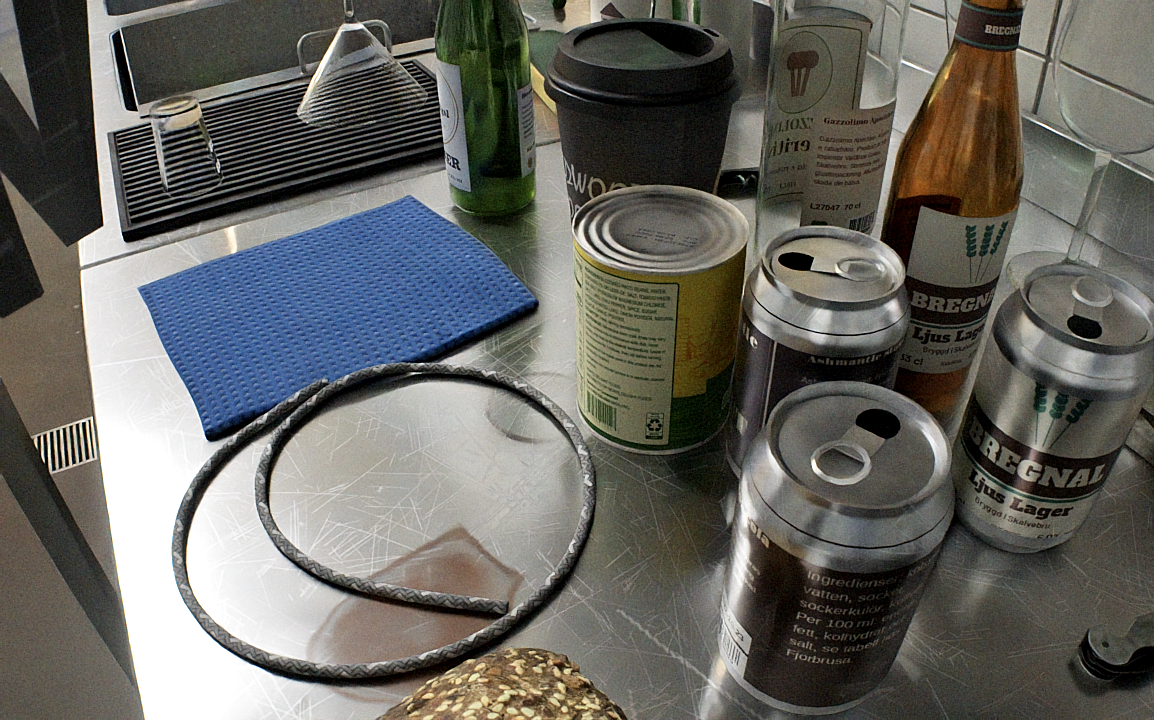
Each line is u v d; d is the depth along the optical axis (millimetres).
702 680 319
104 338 505
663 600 350
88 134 178
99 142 749
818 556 243
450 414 443
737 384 365
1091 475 319
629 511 388
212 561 370
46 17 164
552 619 344
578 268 384
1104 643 303
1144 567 345
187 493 395
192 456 423
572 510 390
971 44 344
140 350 494
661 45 427
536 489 401
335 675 320
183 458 422
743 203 609
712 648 330
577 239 376
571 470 410
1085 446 308
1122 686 301
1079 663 311
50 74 168
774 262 339
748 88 783
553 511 390
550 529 382
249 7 1116
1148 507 372
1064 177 572
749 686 298
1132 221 533
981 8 334
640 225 389
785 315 324
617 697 315
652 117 395
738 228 384
